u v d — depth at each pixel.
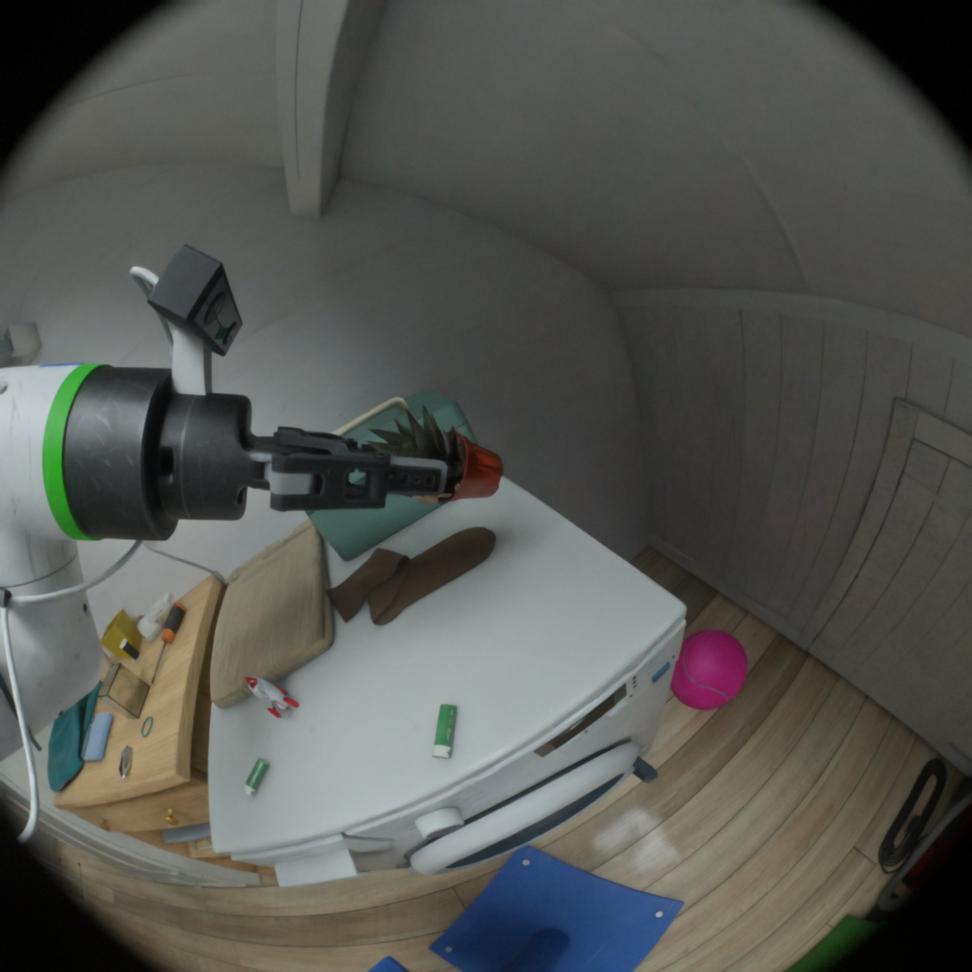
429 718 0.255
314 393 0.589
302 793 0.204
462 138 0.307
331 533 0.462
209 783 0.207
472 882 0.509
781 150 0.130
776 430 0.585
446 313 0.646
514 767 0.233
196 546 0.559
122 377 0.093
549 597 0.324
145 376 0.103
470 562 0.401
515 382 0.781
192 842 0.344
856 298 0.263
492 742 0.222
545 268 0.696
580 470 0.983
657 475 1.082
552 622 0.300
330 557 0.525
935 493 0.232
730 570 0.943
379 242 0.525
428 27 0.098
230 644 0.373
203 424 0.126
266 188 0.370
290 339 0.527
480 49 0.133
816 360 0.415
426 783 0.203
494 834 0.265
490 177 0.407
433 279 0.604
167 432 0.112
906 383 0.246
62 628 0.073
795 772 0.434
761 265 0.366
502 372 0.756
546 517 0.423
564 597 0.318
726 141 0.166
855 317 0.287
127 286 0.301
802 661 0.673
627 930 0.265
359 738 0.251
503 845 0.431
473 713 0.249
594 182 0.355
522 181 0.403
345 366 0.598
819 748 0.439
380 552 0.464
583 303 0.777
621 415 0.982
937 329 0.140
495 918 0.387
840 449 0.443
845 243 0.187
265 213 0.395
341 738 0.254
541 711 0.233
